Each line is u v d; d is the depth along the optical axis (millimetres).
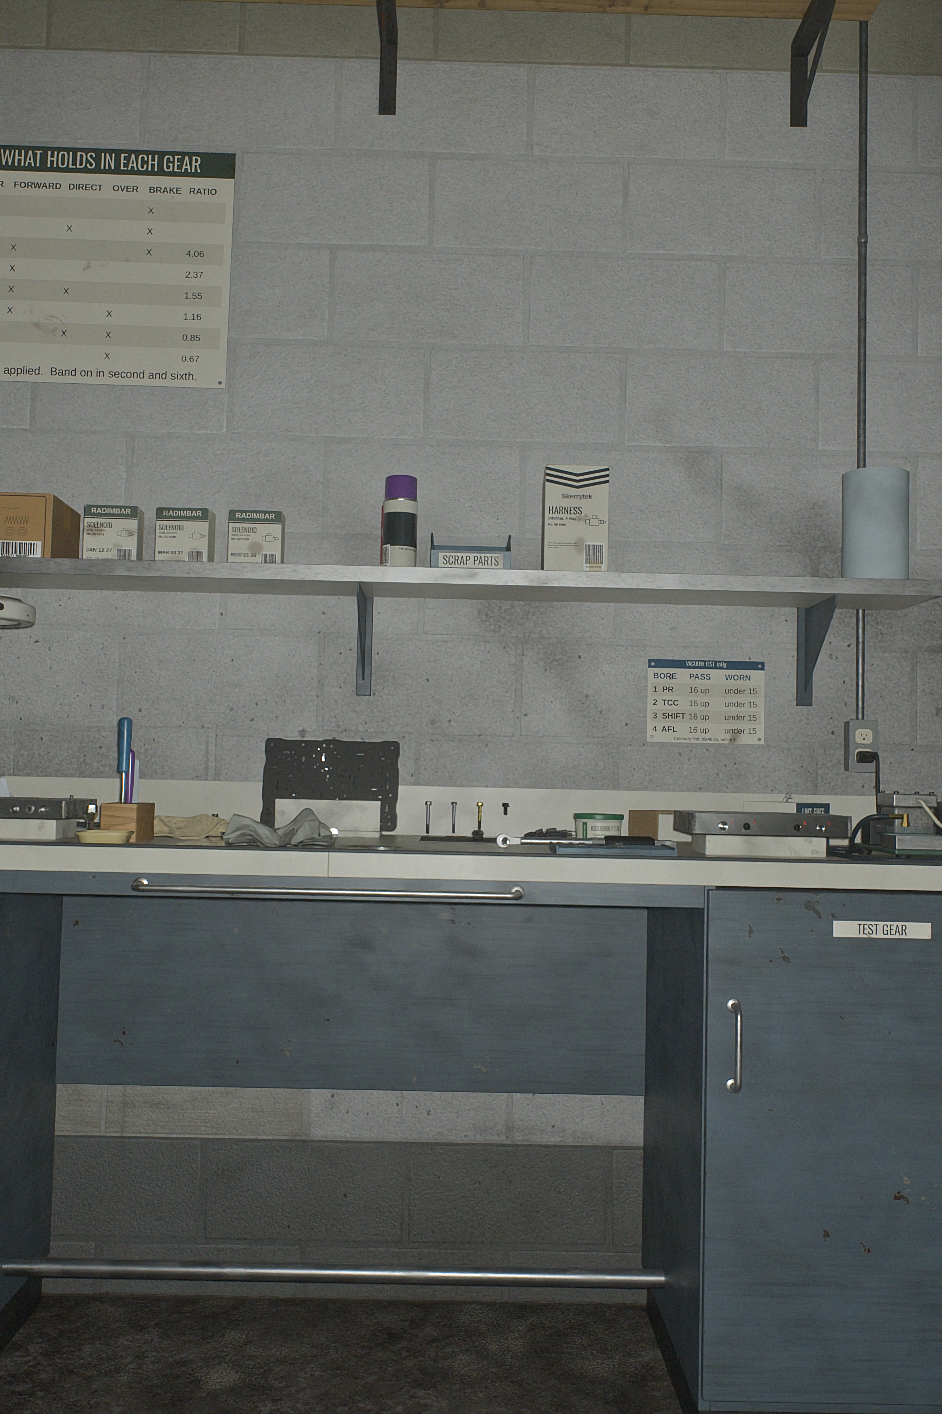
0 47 2692
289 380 2655
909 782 2622
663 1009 2337
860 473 2468
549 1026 2534
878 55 2712
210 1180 2557
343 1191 2560
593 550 2400
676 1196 2162
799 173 2694
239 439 2648
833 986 1962
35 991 2384
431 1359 2289
